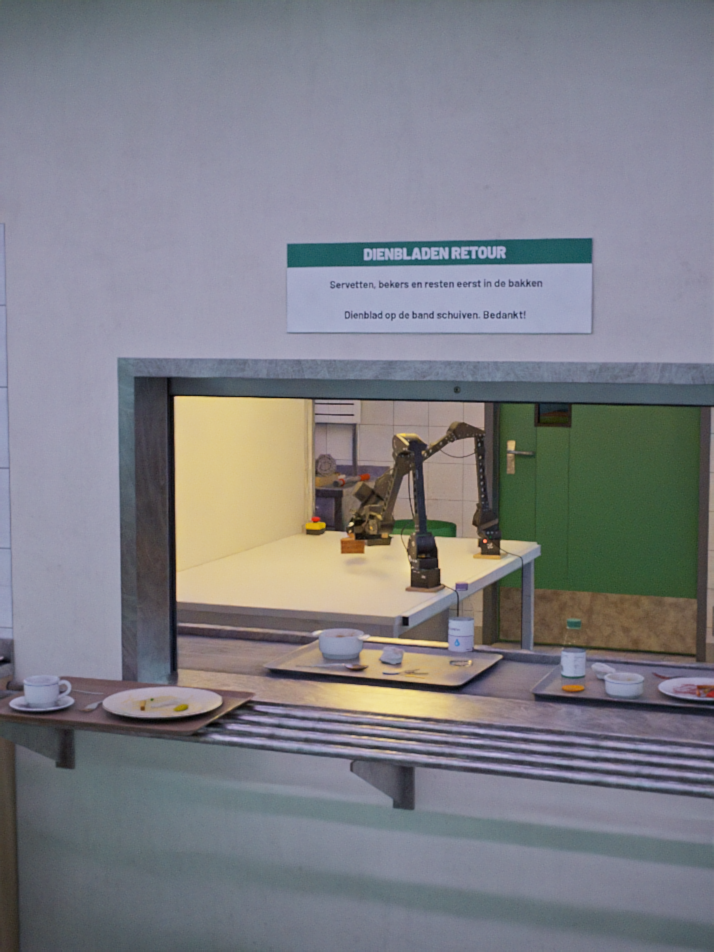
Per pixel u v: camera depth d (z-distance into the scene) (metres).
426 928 3.523
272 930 3.666
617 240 3.231
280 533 7.086
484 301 3.339
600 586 8.275
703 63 3.137
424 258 3.380
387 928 3.558
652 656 8.137
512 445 8.378
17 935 3.920
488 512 6.473
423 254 3.380
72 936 3.873
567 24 3.229
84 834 3.833
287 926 3.651
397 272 3.405
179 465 6.135
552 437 8.300
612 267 3.239
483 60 3.301
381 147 3.400
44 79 3.690
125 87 3.614
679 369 3.201
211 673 3.887
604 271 3.246
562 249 3.268
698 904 3.291
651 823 3.312
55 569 3.797
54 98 3.684
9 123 3.735
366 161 3.415
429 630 7.971
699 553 7.956
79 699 3.596
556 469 8.307
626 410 8.143
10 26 3.711
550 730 3.362
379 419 8.532
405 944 3.545
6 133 3.741
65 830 3.853
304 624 5.354
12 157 3.740
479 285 3.340
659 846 3.310
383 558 6.508
